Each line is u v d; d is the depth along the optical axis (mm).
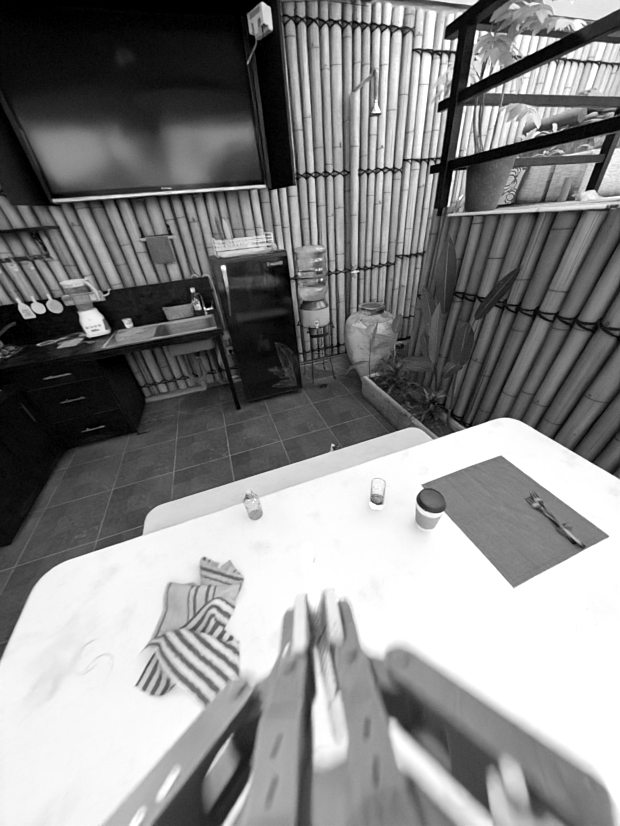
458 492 768
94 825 376
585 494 732
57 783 408
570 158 1861
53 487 1941
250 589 607
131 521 1658
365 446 1389
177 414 2589
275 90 1862
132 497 1810
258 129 2062
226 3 1646
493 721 76
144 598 609
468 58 1389
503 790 66
